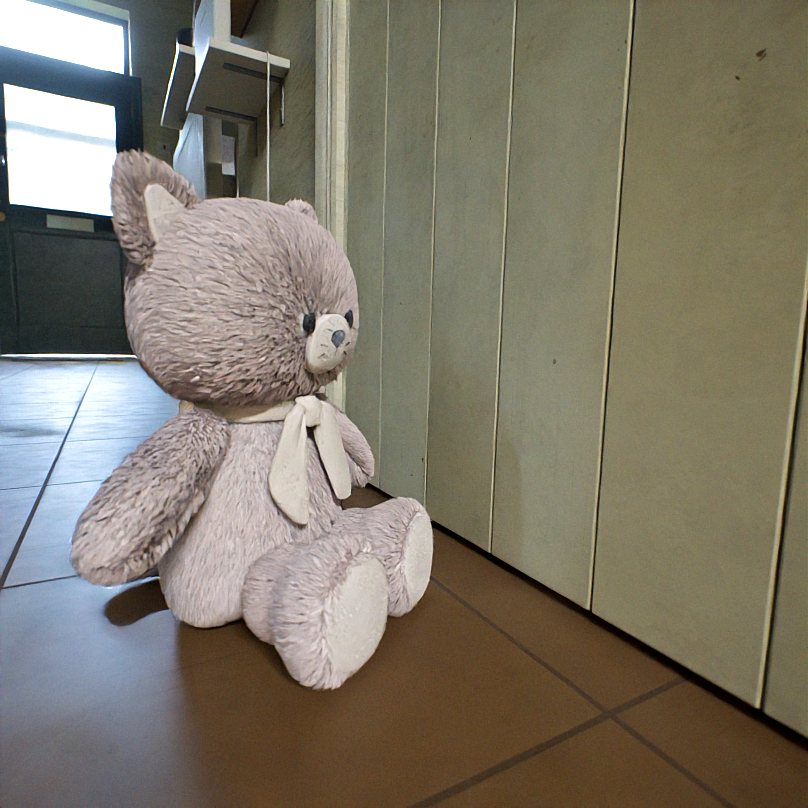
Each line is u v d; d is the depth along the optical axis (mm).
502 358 424
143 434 986
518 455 411
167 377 296
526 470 404
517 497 414
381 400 619
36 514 542
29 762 230
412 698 277
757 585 260
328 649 267
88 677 288
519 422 409
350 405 701
